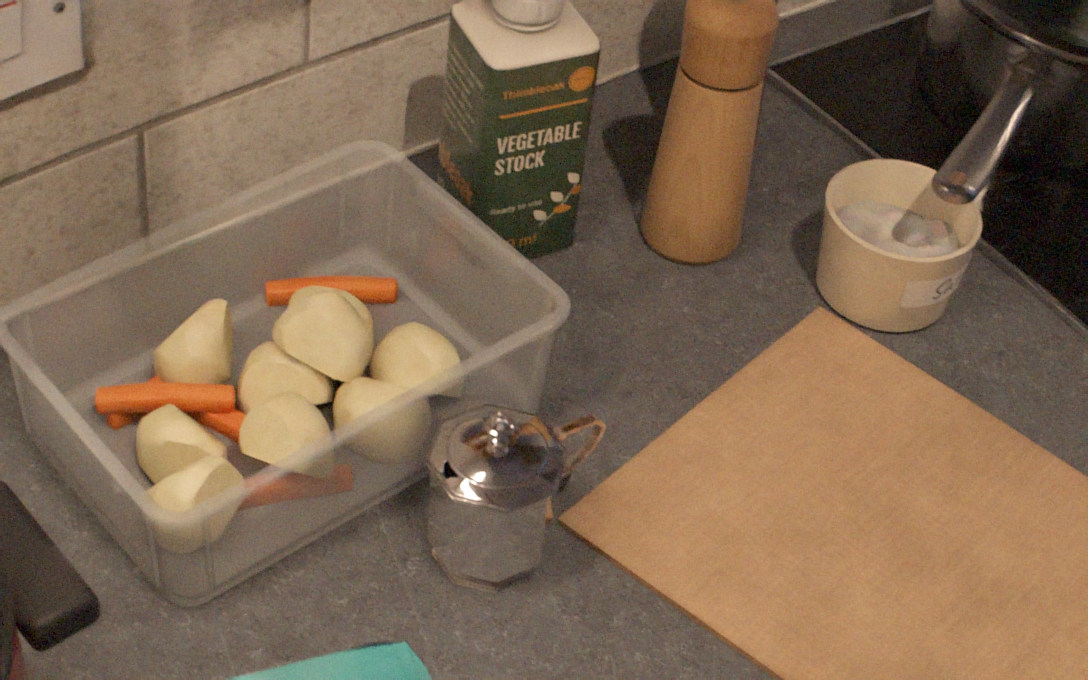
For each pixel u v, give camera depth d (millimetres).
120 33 879
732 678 870
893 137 1154
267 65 963
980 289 1079
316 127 1020
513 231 1015
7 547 694
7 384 922
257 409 879
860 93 1180
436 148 1093
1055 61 1088
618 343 1005
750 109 986
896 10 1263
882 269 1001
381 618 863
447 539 860
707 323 1025
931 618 905
